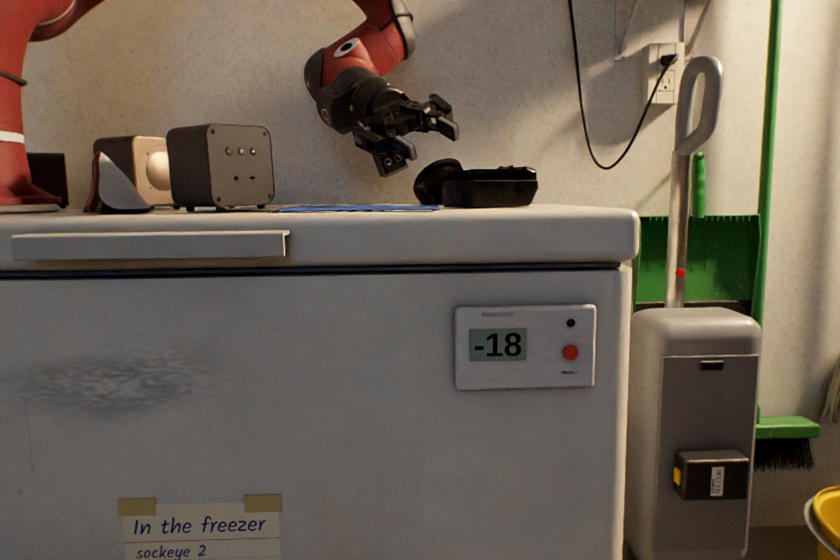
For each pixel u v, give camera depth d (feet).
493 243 2.107
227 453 2.190
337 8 3.988
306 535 2.243
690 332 3.329
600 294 2.159
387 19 3.148
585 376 2.150
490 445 2.221
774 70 3.954
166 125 4.050
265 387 2.162
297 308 2.128
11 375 2.125
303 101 4.060
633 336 3.579
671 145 4.184
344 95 2.857
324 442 2.197
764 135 4.029
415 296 2.136
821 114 4.191
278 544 2.242
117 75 3.997
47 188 3.422
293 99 4.056
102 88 4.005
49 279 2.091
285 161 4.109
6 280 2.082
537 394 2.200
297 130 4.084
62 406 2.146
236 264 2.098
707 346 3.331
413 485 2.231
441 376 2.179
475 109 4.106
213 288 2.108
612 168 4.192
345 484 2.221
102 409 2.152
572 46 4.072
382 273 2.144
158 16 3.956
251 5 3.967
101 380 2.138
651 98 3.780
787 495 4.567
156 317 2.115
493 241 2.106
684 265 3.699
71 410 2.149
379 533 2.252
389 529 2.251
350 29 4.008
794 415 4.483
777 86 3.974
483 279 2.137
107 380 2.139
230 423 2.175
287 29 3.995
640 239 3.989
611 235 2.118
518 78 4.088
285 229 2.076
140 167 2.561
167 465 2.188
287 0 3.971
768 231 4.102
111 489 2.193
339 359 2.158
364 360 2.161
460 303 2.145
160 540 2.224
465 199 2.439
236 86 4.032
